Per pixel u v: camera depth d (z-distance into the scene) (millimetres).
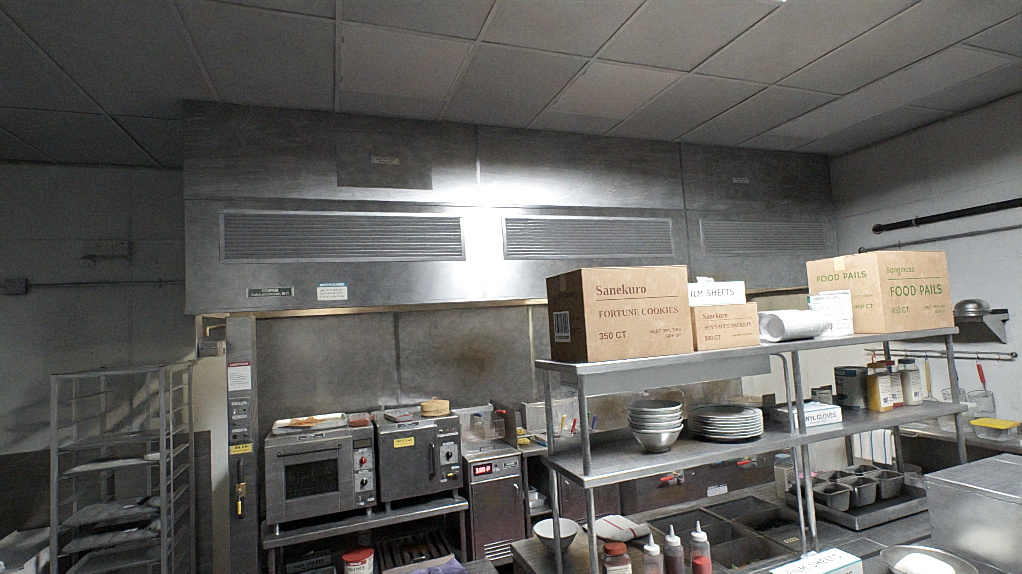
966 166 3549
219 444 3620
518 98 2892
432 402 3550
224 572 3561
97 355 3413
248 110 2742
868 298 2056
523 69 2562
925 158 3787
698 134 3673
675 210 3709
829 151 4285
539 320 4600
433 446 3322
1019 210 3285
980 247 3489
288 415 3793
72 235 3423
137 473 3431
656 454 1680
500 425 3910
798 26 2324
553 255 3325
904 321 2047
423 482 3332
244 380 3013
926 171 3784
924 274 2119
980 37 2530
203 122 2658
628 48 2425
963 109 3504
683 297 1666
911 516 2136
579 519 3704
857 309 2100
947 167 3658
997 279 3406
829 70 2786
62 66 2272
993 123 3398
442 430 3457
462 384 4291
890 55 2658
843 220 4409
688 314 1666
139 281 3536
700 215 3799
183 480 3521
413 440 3333
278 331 3820
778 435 1826
